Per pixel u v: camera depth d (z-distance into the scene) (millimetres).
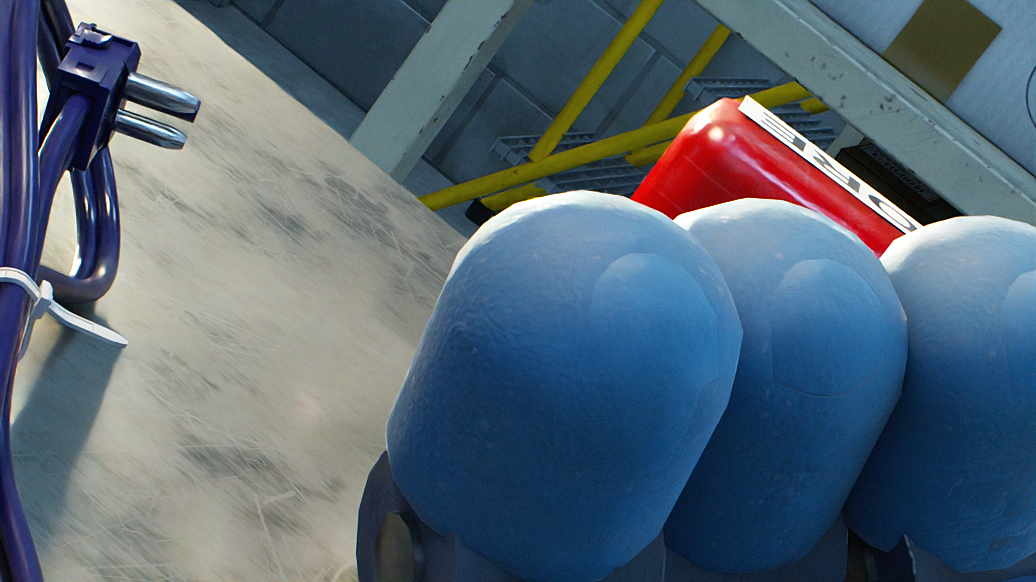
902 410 144
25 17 365
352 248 511
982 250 144
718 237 138
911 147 1567
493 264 127
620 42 3962
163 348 406
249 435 400
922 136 1564
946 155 1563
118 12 540
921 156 1566
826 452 139
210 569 353
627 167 4492
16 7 369
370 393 451
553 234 127
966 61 1650
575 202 129
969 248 144
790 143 431
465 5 1607
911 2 1650
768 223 139
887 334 139
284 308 457
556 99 4673
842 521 149
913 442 144
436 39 1614
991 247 144
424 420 130
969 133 1628
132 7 550
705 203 422
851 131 3026
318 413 427
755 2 1572
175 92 381
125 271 422
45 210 346
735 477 139
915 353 142
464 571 132
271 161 524
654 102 4637
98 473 354
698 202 422
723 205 141
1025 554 152
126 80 377
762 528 142
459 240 565
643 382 125
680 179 422
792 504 142
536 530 130
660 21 4612
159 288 426
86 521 340
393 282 510
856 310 137
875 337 138
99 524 342
